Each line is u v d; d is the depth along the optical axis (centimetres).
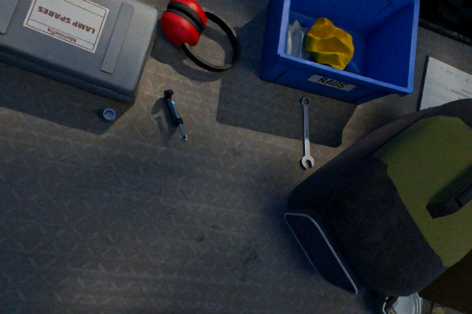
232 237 80.3
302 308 84.4
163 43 80.3
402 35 87.4
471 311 83.3
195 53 77.9
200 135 80.6
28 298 65.6
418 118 77.8
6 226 65.8
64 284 67.7
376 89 84.1
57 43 62.2
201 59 78.5
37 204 67.8
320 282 86.9
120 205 72.7
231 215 80.9
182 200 77.3
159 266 73.9
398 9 89.4
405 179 64.4
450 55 112.5
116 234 71.8
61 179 69.6
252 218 82.7
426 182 65.9
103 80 64.2
